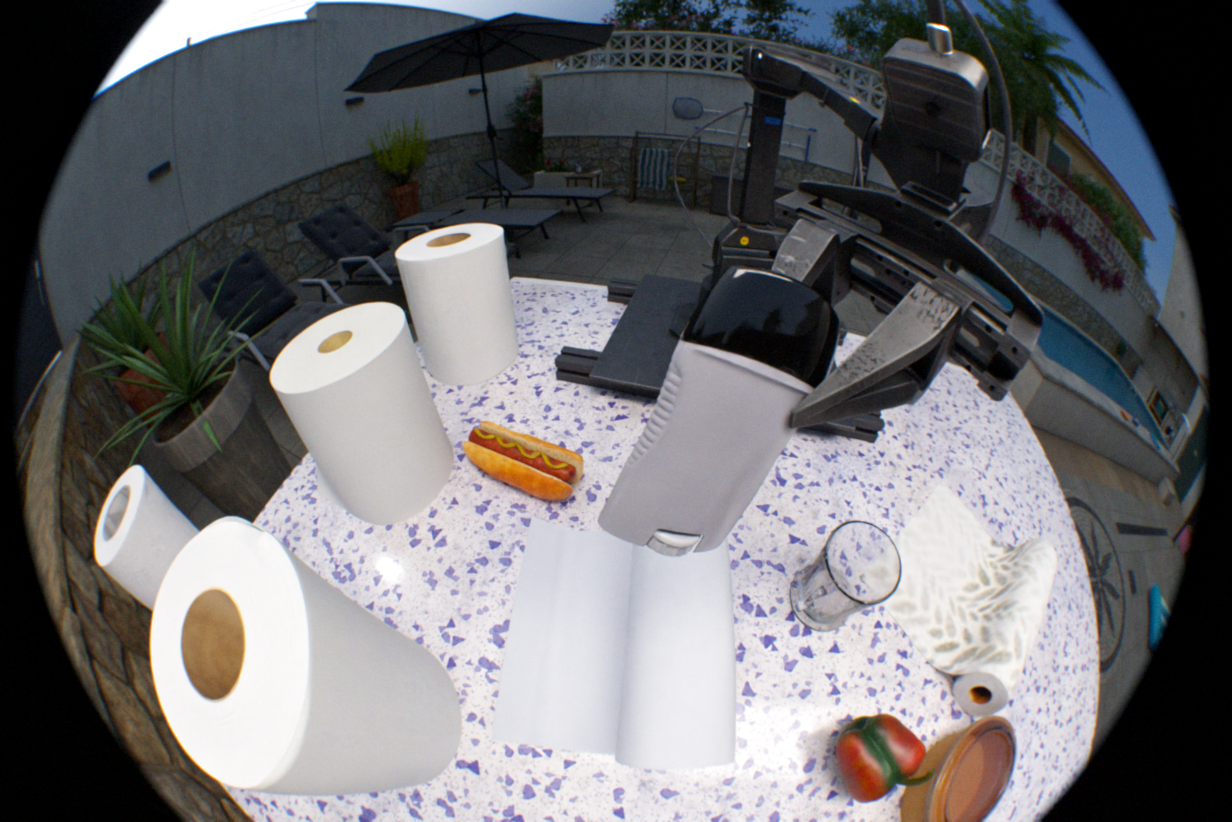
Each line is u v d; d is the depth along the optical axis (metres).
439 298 0.469
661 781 0.198
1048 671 0.134
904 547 0.349
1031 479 0.391
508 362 0.602
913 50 0.064
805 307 0.107
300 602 0.118
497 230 0.508
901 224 0.128
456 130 5.622
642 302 0.687
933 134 0.090
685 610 0.249
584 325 0.711
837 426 0.451
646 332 0.606
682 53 3.728
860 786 0.132
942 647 0.240
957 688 0.189
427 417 0.382
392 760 0.126
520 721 0.233
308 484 0.410
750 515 0.404
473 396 0.554
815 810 0.148
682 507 0.135
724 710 0.193
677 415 0.121
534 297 0.803
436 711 0.195
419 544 0.366
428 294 0.464
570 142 5.069
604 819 0.169
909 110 0.090
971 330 0.119
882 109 3.242
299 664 0.095
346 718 0.103
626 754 0.178
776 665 0.273
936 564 0.322
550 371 0.601
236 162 2.112
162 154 1.027
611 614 0.320
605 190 4.255
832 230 0.143
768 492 0.428
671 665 0.218
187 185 1.584
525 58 3.392
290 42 1.769
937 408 0.545
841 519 0.391
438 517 0.395
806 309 0.107
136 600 0.280
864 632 0.282
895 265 0.127
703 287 0.561
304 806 0.102
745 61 0.308
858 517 0.391
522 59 3.402
